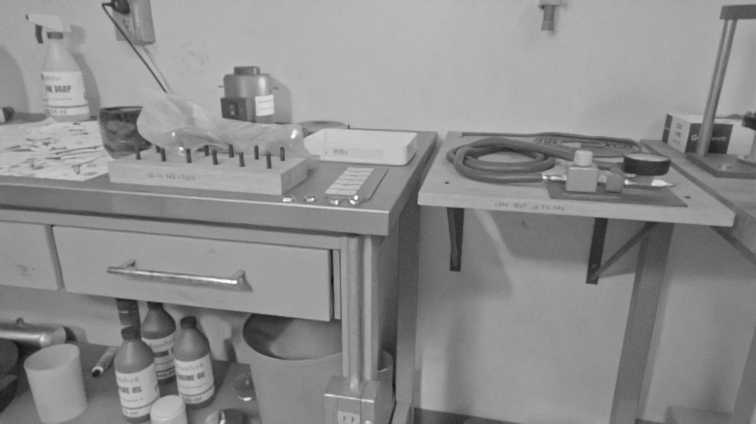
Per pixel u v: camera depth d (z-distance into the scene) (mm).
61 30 1200
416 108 1207
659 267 1125
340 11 1173
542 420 1405
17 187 752
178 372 1284
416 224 1208
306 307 756
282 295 758
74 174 795
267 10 1205
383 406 1320
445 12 1128
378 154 872
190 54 1278
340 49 1199
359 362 746
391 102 1214
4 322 1531
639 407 1334
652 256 1121
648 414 1335
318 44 1206
